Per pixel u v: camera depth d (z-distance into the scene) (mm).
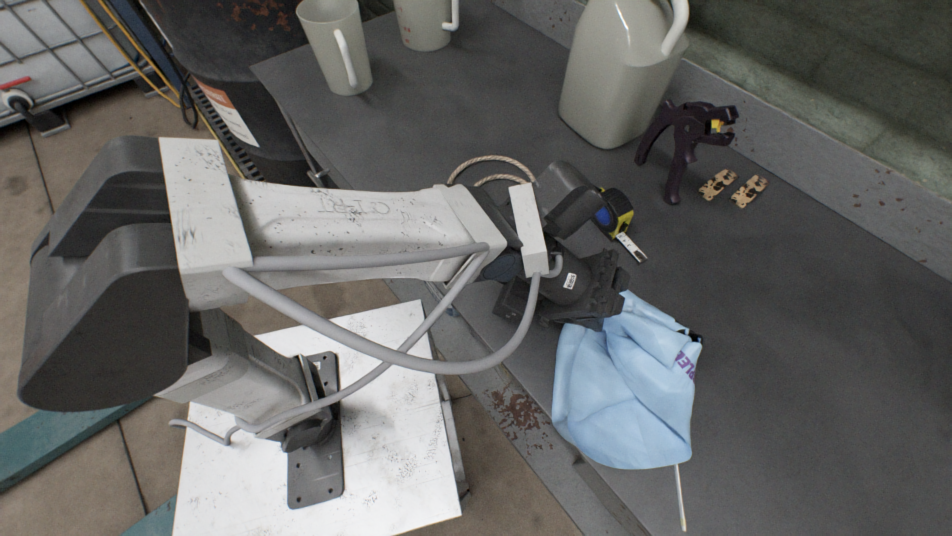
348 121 749
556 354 498
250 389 315
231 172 1864
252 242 191
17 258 1601
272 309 1489
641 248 599
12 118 1856
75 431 1182
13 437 1172
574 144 720
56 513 1139
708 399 481
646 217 631
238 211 181
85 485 1177
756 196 657
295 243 208
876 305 551
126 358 185
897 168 575
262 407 352
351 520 475
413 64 850
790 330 530
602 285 392
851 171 591
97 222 187
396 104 777
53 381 174
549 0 851
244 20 919
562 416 460
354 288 1540
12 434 1176
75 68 1899
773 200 652
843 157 589
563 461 1028
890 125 558
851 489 431
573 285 395
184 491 490
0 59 1722
